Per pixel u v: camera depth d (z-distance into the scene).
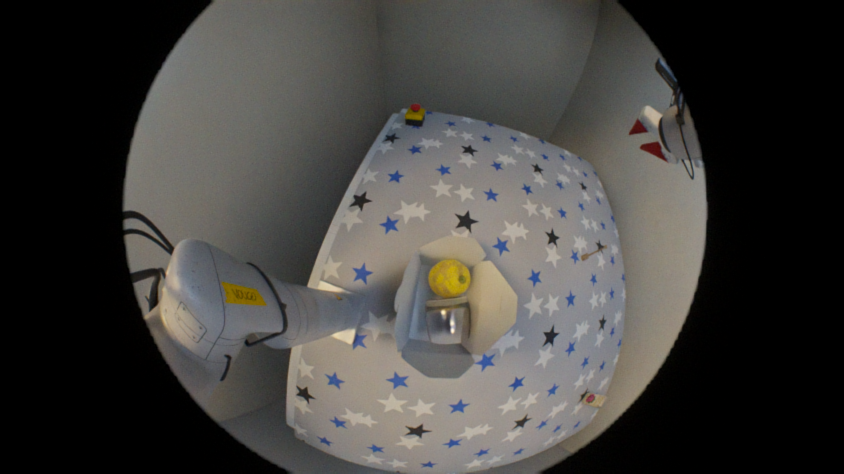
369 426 0.148
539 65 0.650
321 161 0.712
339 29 0.422
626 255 0.318
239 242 0.331
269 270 0.466
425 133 0.607
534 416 0.116
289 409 0.127
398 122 0.649
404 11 0.555
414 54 0.855
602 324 0.222
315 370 0.224
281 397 0.291
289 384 0.183
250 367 0.227
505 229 0.410
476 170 0.512
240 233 0.335
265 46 0.190
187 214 0.139
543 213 0.434
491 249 0.384
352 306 0.302
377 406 0.190
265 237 0.448
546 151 0.595
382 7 0.525
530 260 0.365
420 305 0.323
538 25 0.392
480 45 0.692
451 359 0.205
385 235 0.404
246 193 0.347
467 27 0.598
